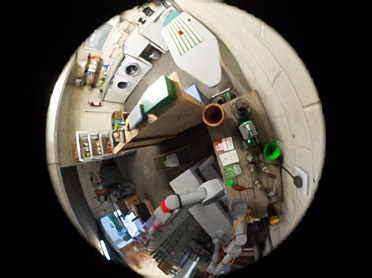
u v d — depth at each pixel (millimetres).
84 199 2551
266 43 133
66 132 1277
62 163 1061
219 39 474
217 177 1162
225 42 419
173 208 327
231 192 562
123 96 2632
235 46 337
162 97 454
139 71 1967
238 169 530
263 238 638
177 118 896
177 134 1762
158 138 1393
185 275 1119
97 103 2057
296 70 95
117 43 1258
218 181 372
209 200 341
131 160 3013
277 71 169
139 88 2384
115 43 1247
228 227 589
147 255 2910
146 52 1914
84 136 1690
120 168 3942
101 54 1299
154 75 1992
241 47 289
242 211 368
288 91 164
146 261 2681
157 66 1917
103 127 2227
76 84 1432
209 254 1219
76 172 2738
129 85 2291
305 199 133
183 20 504
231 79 1043
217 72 464
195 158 1603
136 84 2429
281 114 260
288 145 262
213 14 238
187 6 371
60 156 1051
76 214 1002
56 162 584
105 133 2247
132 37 1258
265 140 431
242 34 203
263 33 113
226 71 1064
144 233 3007
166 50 1641
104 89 1980
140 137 1097
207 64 487
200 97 939
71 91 1404
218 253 376
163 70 1818
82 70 1314
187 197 358
